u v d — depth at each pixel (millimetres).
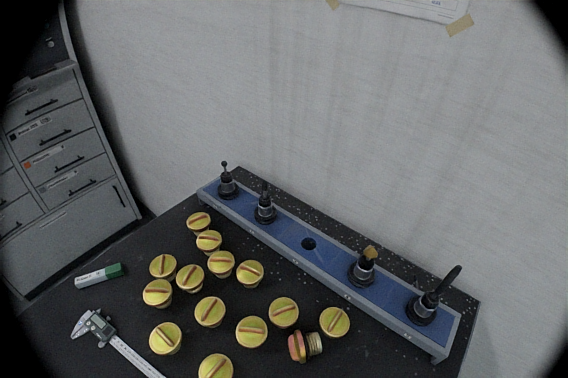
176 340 407
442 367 430
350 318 492
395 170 505
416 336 423
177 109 880
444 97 386
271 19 490
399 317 447
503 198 405
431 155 446
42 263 1330
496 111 350
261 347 446
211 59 650
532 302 456
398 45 386
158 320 464
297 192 722
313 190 678
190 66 716
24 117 994
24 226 1179
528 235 406
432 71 376
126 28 816
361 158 538
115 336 431
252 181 763
